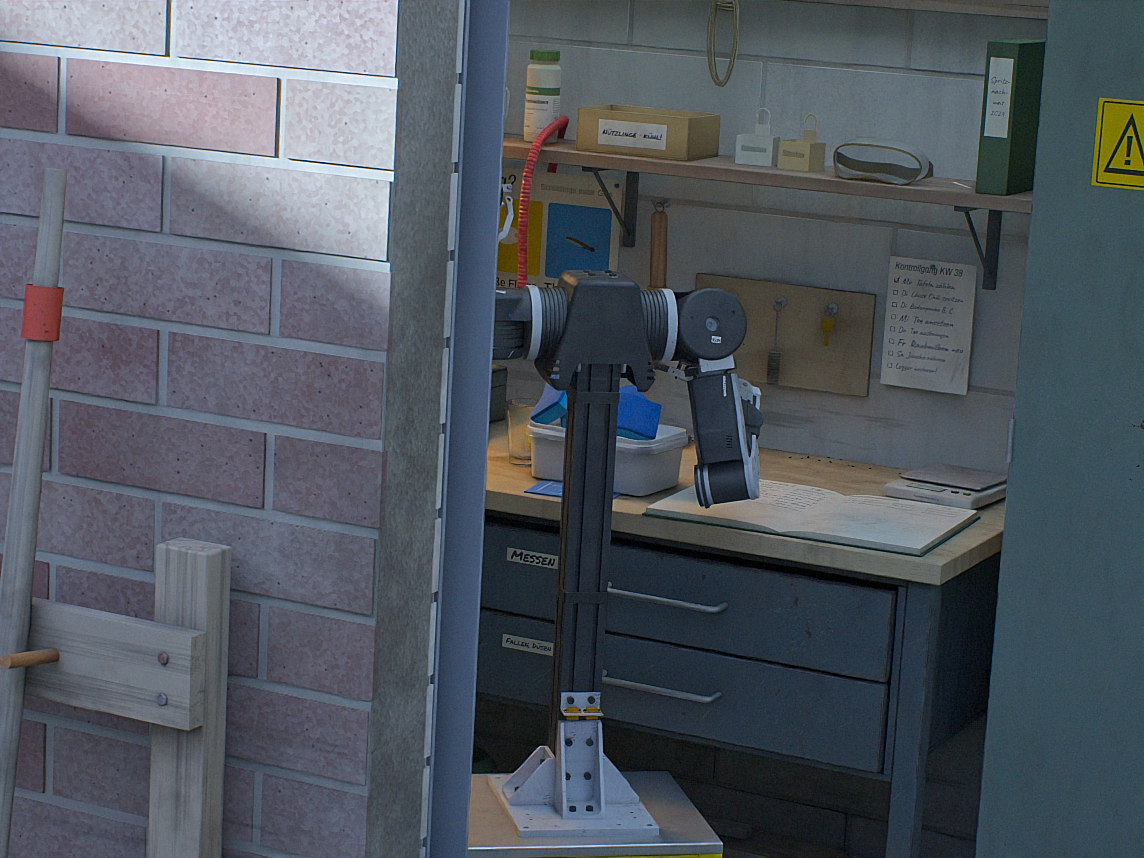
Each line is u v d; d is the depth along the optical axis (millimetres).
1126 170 3803
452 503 2773
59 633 2643
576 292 3790
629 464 4209
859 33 4513
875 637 3981
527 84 4633
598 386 3849
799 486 4307
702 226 4691
